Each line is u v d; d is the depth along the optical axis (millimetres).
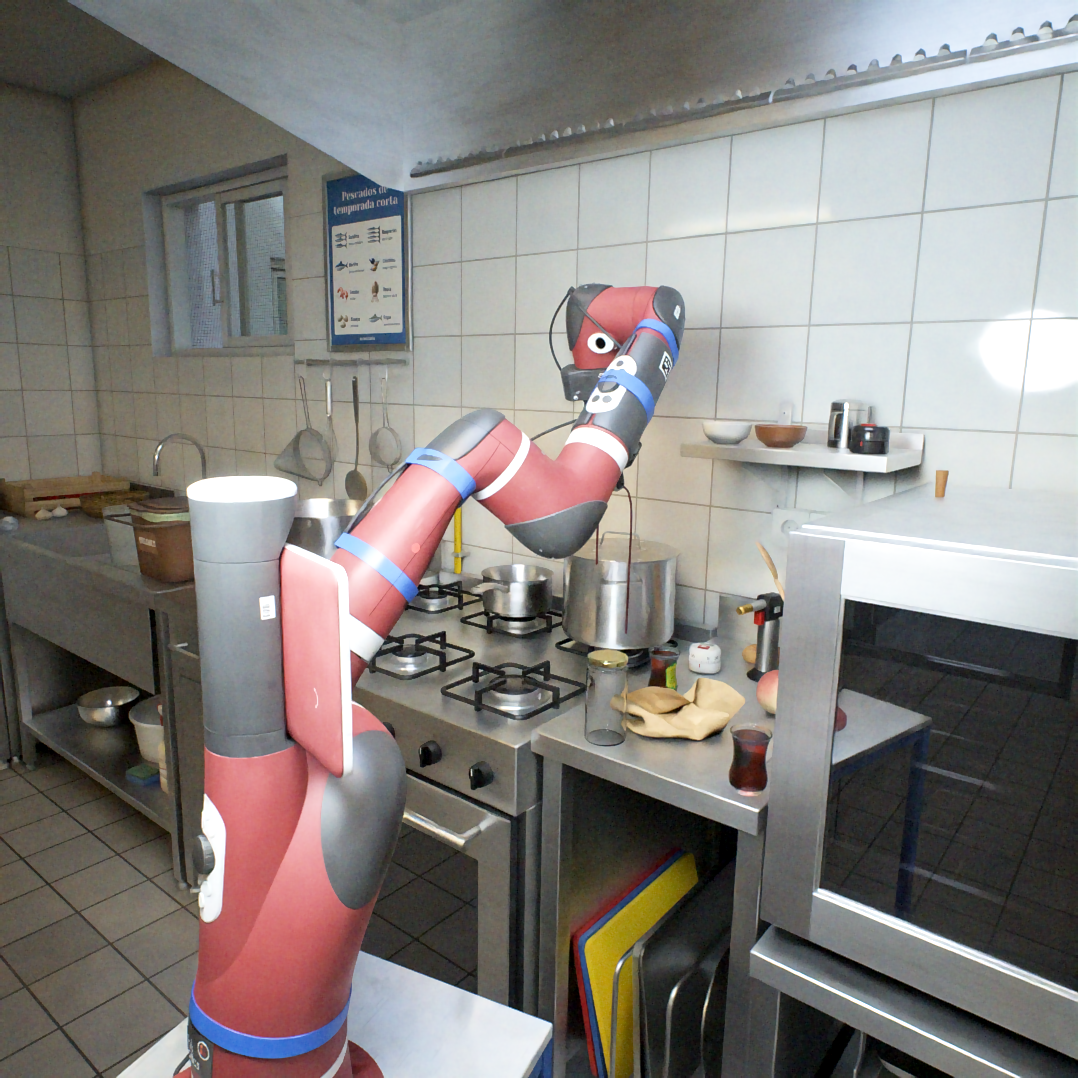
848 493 1615
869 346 1608
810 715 1037
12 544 2770
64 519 3246
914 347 1558
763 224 1708
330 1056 712
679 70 1735
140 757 2747
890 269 1566
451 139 2161
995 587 884
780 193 1677
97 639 2446
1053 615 853
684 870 1754
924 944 985
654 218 1865
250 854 658
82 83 3335
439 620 2049
